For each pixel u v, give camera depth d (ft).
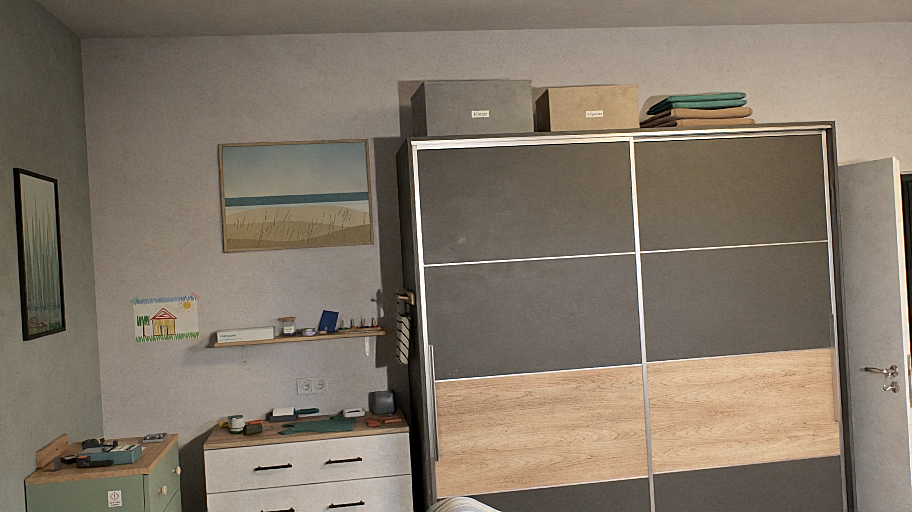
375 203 14.051
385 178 14.079
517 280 12.275
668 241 12.745
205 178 13.655
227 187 13.678
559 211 12.374
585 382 12.412
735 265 12.899
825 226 13.120
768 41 15.091
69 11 11.957
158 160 13.551
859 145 15.334
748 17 14.518
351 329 13.720
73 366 12.062
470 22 13.791
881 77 15.407
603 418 12.448
